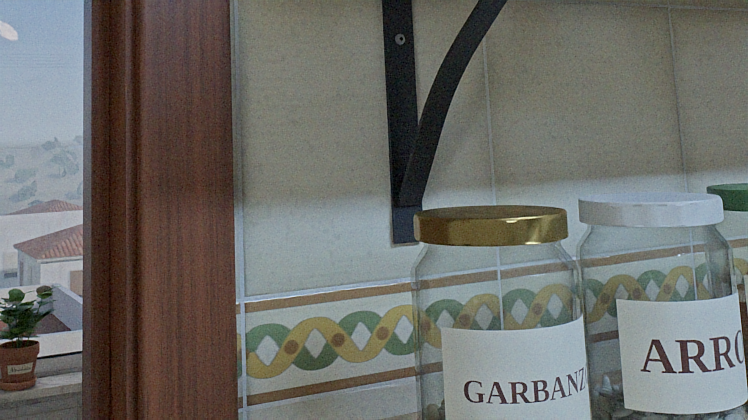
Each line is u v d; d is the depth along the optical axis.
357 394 0.580
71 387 2.231
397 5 0.635
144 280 0.518
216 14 0.563
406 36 0.635
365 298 0.593
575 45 0.710
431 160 0.604
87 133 0.574
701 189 0.749
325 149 0.597
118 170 0.548
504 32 0.680
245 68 0.580
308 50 0.603
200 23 0.557
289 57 0.596
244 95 0.577
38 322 2.271
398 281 0.607
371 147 0.613
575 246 0.679
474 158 0.650
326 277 0.583
